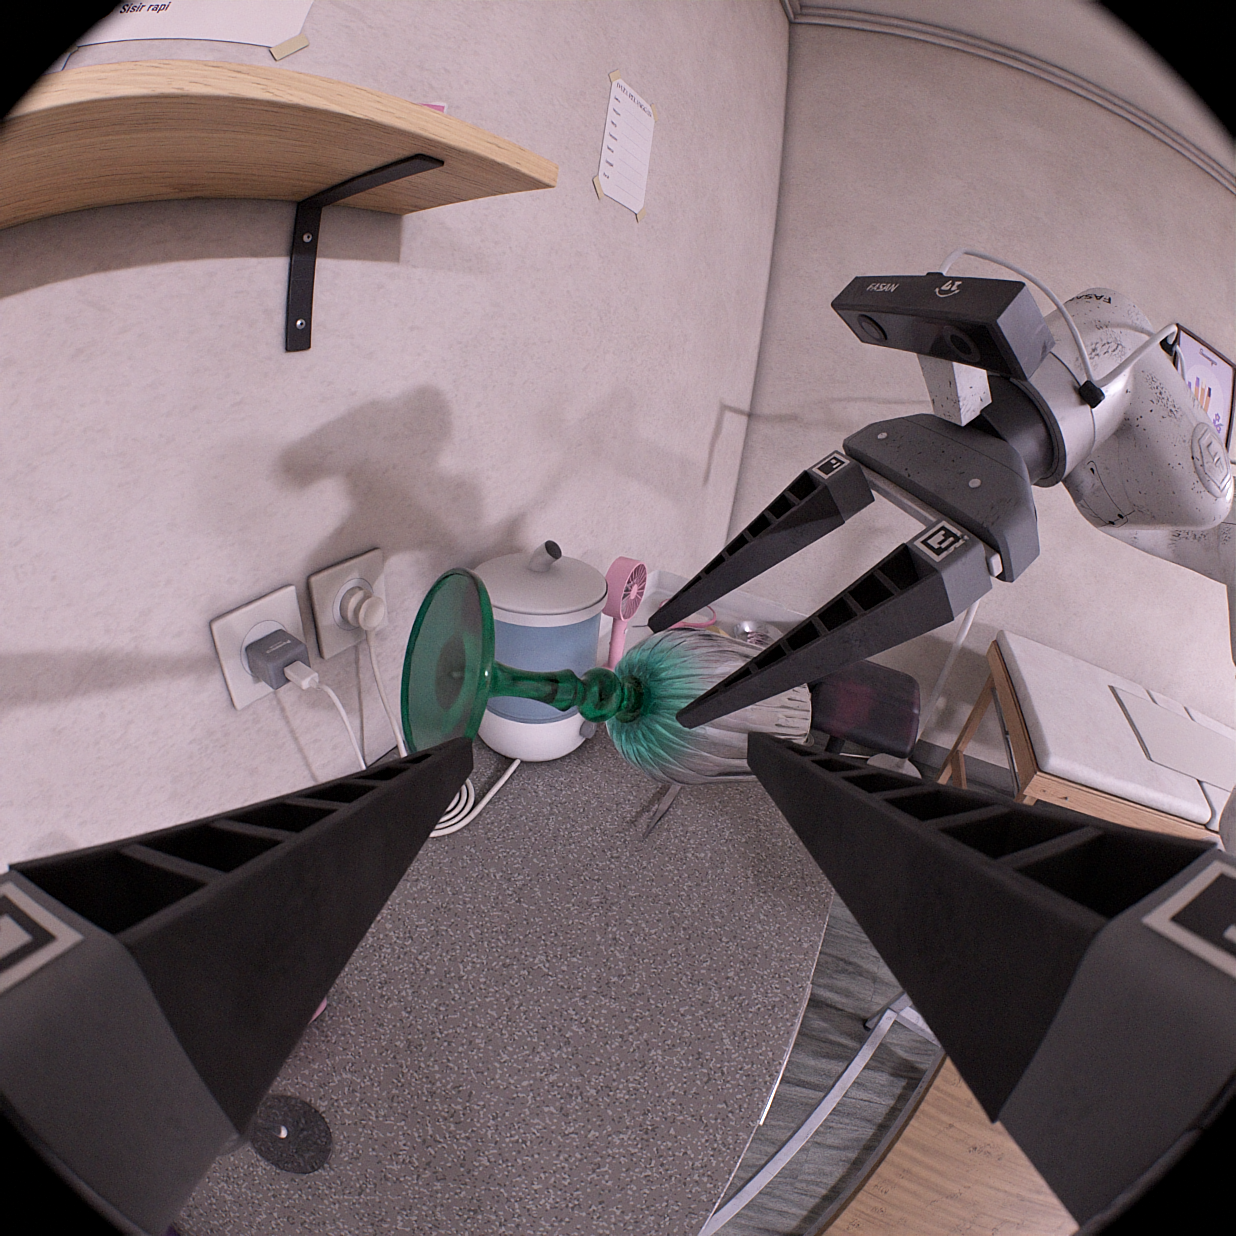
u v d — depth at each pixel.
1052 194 0.805
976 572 0.172
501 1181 0.198
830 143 1.094
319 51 0.173
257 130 0.125
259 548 0.352
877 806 0.067
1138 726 0.920
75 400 0.175
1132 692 1.093
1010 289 0.119
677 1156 0.227
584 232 0.568
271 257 0.261
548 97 0.394
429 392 0.462
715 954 0.391
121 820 0.263
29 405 0.144
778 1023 0.329
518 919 0.407
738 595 1.052
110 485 0.220
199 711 0.330
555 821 0.514
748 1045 0.312
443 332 0.446
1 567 0.154
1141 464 0.172
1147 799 0.707
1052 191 0.799
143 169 0.109
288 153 0.163
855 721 1.145
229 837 0.055
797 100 1.052
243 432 0.305
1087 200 0.737
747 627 1.008
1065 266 0.909
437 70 0.269
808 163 1.163
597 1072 0.289
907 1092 0.710
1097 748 0.848
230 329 0.261
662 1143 0.237
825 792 0.086
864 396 1.433
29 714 0.185
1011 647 1.266
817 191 1.201
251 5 0.091
